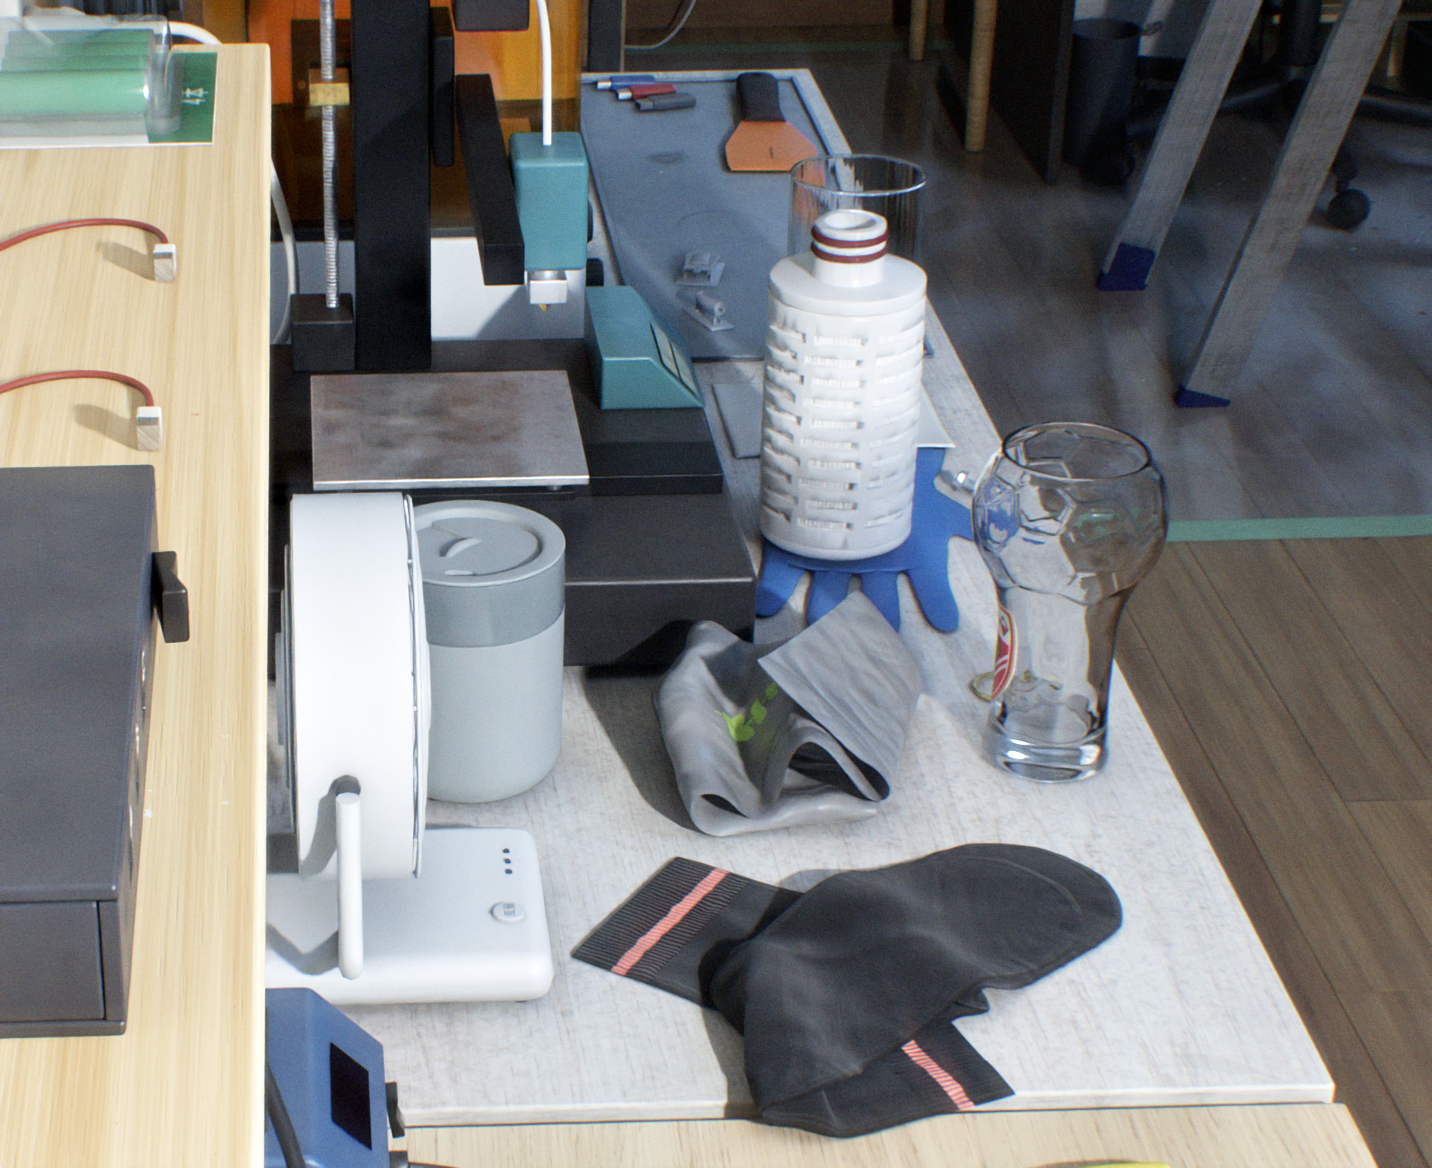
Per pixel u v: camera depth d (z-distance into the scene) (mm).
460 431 1482
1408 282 3928
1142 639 3061
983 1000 1185
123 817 463
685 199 2030
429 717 1176
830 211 1501
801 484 1519
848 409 1492
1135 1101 1150
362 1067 1048
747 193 2040
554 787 1350
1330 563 3208
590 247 1955
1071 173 4317
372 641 1114
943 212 4178
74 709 492
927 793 1343
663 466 1494
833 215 1496
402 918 1213
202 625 576
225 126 842
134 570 536
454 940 1199
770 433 1523
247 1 1779
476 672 1296
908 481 1528
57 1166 430
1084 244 4063
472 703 1303
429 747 1318
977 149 4393
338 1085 1025
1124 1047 1172
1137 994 1204
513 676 1302
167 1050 454
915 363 1498
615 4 2953
